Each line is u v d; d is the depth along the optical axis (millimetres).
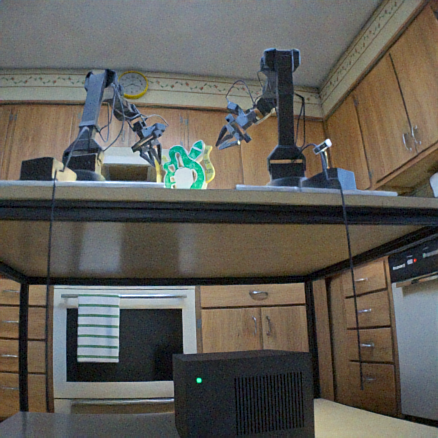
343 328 2156
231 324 2112
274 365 1027
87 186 709
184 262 1349
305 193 787
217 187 2655
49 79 2636
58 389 1810
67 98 2620
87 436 1109
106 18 2253
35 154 2467
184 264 1387
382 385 1708
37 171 720
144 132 1416
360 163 2504
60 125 2561
